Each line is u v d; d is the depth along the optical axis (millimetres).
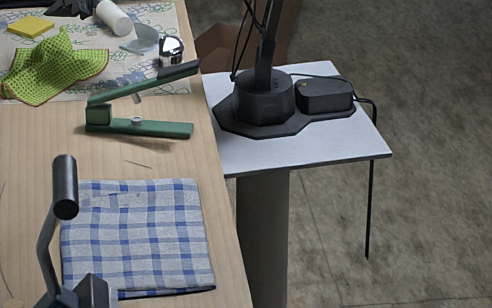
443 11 5314
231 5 5357
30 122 2751
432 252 3909
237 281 2288
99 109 2697
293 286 3767
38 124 2744
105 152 2650
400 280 3792
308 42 5076
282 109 2878
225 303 2236
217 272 2310
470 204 4127
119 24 3067
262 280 3092
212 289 2268
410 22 5228
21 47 3040
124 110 2794
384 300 3713
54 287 1665
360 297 3724
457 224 4033
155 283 2269
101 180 2505
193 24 5207
